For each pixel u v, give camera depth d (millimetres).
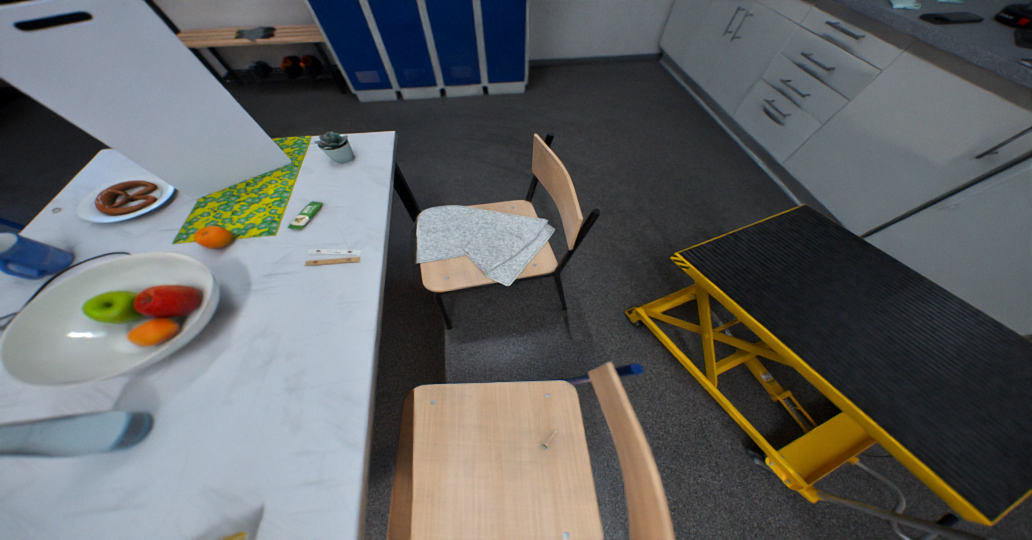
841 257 836
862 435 1025
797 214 926
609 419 605
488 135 2171
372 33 2008
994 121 1016
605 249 1595
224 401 544
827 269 814
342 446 504
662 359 1270
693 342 1311
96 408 538
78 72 565
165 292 579
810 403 1173
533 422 761
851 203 1449
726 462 1067
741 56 1901
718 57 2073
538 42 2600
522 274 1007
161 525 448
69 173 1952
